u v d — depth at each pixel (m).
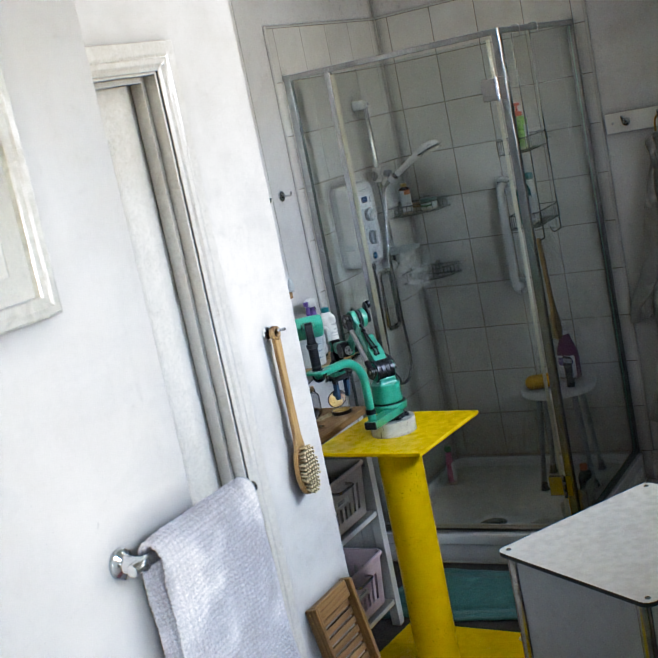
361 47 5.028
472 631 4.006
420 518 3.661
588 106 4.796
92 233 1.514
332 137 4.748
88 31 2.314
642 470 5.058
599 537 2.424
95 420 1.492
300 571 2.833
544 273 4.354
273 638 1.693
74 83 1.506
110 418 1.517
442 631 3.736
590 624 2.278
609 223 4.885
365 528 4.165
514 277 5.068
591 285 4.995
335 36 4.835
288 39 4.508
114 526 1.508
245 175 2.757
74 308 1.474
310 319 3.347
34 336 1.410
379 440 3.609
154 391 1.598
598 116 4.787
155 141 2.520
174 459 1.624
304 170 4.508
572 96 4.817
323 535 2.937
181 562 1.512
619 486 4.742
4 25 1.407
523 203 4.114
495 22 4.890
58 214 1.462
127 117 2.498
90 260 1.507
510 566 2.449
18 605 1.355
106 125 2.438
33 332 1.409
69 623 1.425
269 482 2.746
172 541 1.514
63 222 1.469
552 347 4.220
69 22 1.507
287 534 2.795
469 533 4.575
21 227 1.387
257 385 2.733
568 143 4.878
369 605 4.138
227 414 2.637
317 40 4.702
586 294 5.016
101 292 1.520
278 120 4.416
